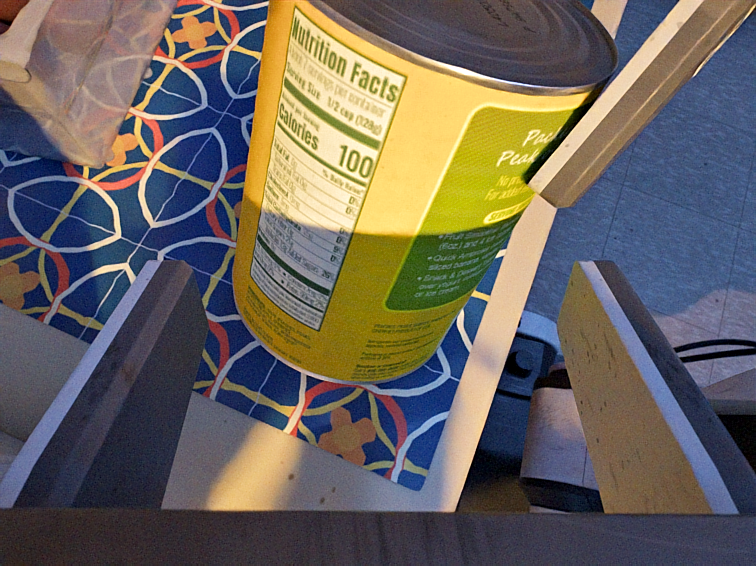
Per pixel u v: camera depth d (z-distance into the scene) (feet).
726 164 4.816
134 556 0.166
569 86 0.326
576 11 0.432
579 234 4.520
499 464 3.254
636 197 4.665
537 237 1.173
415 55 0.300
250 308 0.531
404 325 0.479
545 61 0.351
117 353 0.290
